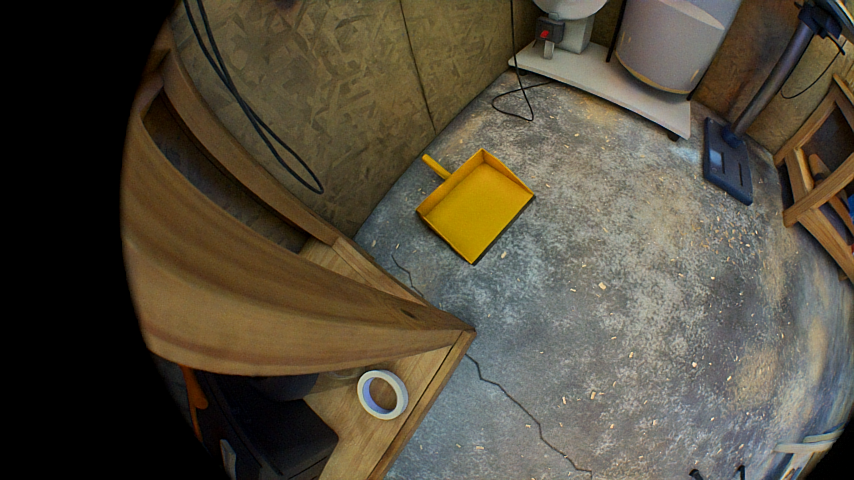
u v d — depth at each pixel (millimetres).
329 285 143
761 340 552
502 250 727
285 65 289
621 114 1035
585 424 489
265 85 269
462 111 1000
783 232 773
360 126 559
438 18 590
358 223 707
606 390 536
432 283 671
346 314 120
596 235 757
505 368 569
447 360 410
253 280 61
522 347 598
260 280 66
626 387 537
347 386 355
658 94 1010
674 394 511
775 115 855
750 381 481
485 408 512
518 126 964
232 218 78
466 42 768
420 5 505
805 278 649
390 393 363
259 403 176
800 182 719
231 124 229
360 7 365
